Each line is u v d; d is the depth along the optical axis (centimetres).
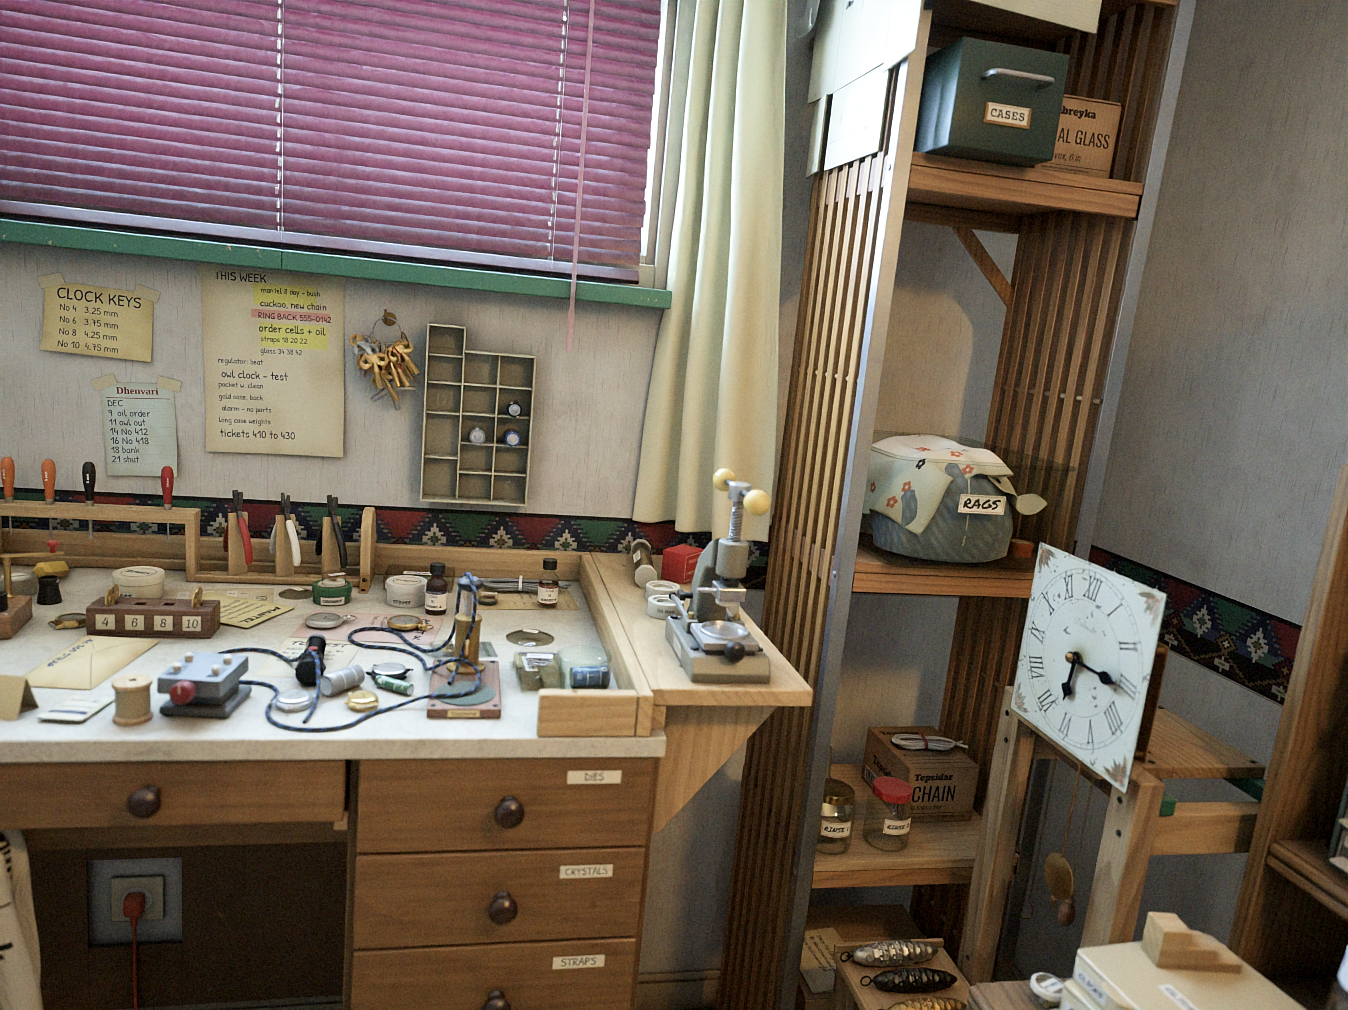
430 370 155.7
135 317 145.6
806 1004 151.5
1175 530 163.7
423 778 102.7
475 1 141.6
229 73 137.1
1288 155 145.1
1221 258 156.9
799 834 141.3
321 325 151.1
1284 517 142.3
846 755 187.9
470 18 141.8
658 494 165.6
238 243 145.3
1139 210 129.2
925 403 175.0
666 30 152.5
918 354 172.6
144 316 145.8
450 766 103.1
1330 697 104.6
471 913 107.4
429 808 103.6
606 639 130.7
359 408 155.1
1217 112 159.6
